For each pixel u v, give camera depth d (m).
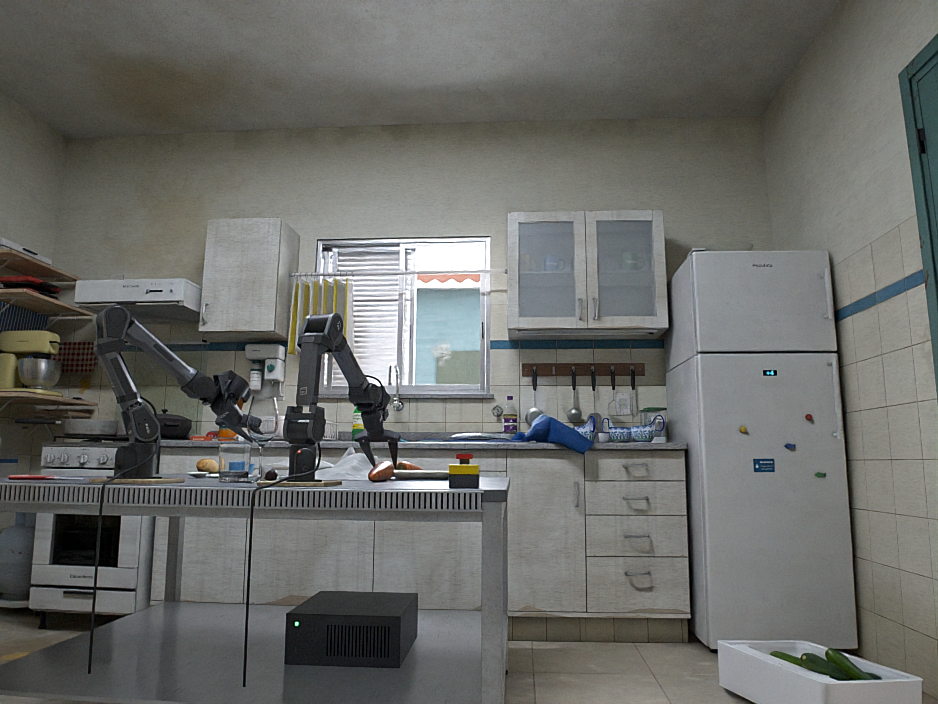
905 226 2.295
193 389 1.693
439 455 2.989
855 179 2.651
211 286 3.419
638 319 3.243
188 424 3.392
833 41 2.806
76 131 3.879
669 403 3.352
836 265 2.823
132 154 3.922
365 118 3.764
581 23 2.920
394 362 3.662
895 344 2.369
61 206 3.898
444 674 1.710
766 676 2.015
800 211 3.195
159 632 2.071
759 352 2.814
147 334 1.635
